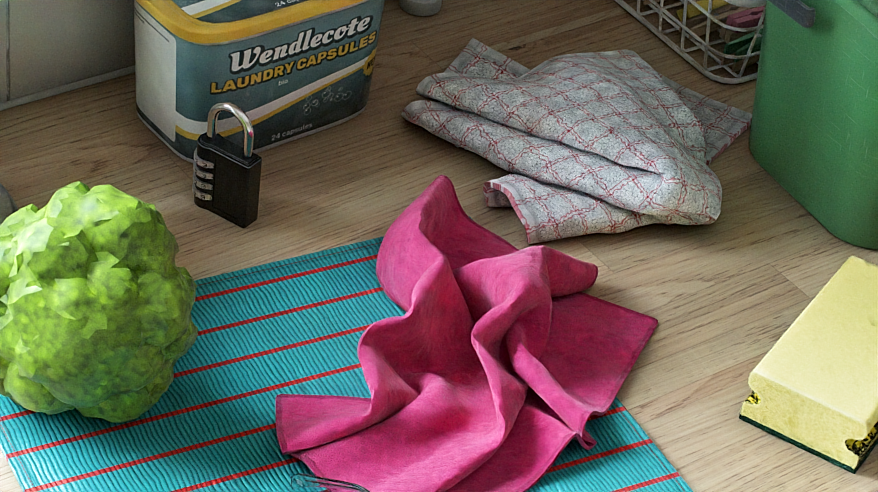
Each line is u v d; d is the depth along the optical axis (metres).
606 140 1.597
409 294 1.493
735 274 1.589
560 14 1.824
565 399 1.422
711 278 1.583
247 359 1.461
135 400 1.375
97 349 1.327
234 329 1.482
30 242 1.327
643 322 1.534
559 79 1.674
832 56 1.571
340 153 1.649
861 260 1.547
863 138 1.568
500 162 1.626
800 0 1.585
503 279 1.466
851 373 1.455
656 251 1.600
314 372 1.458
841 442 1.437
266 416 1.422
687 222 1.608
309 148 1.650
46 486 1.355
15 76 1.640
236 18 1.558
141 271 1.343
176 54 1.569
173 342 1.371
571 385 1.470
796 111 1.628
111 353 1.333
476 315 1.507
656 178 1.585
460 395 1.442
